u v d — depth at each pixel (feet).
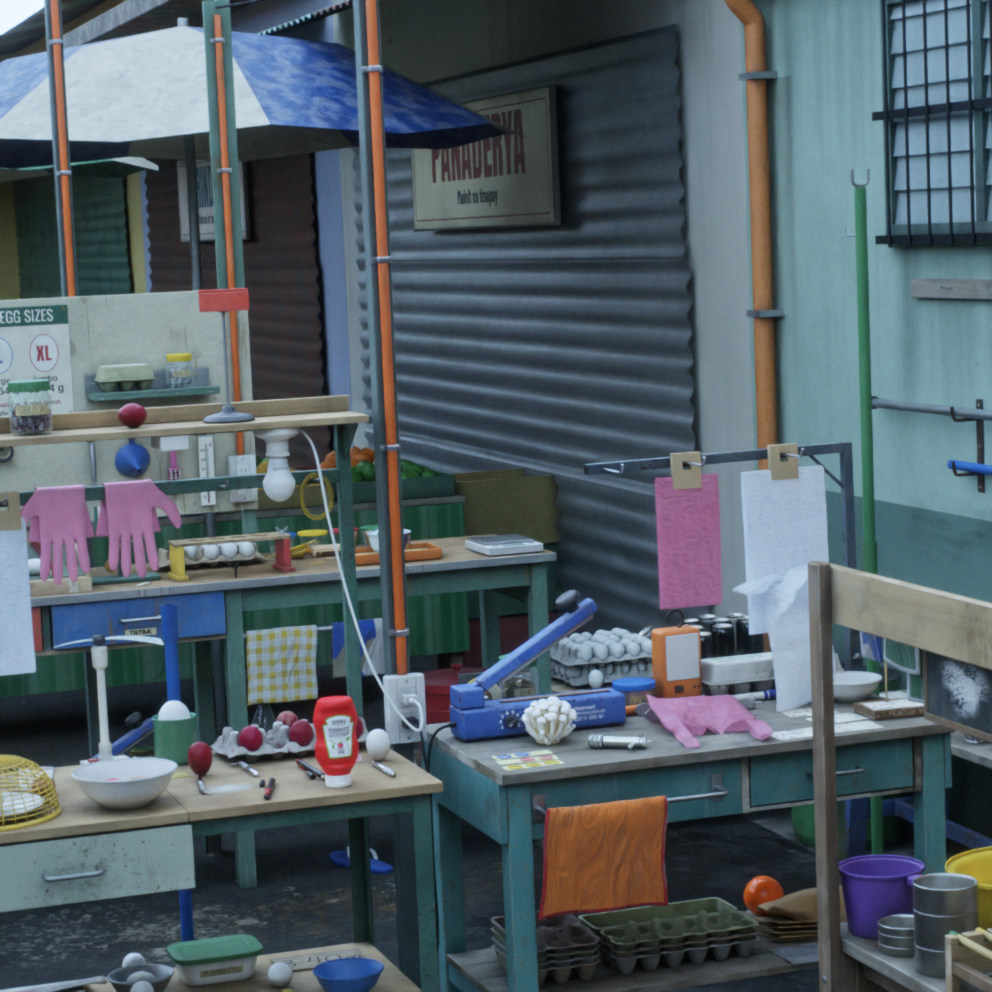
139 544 14.977
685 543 15.936
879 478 22.501
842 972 12.900
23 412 14.422
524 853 14.383
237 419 14.785
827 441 23.442
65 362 21.819
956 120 20.644
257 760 14.905
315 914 20.403
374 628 21.485
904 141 21.476
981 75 20.100
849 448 16.342
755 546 16.094
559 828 14.217
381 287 15.040
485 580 21.795
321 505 28.778
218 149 22.105
